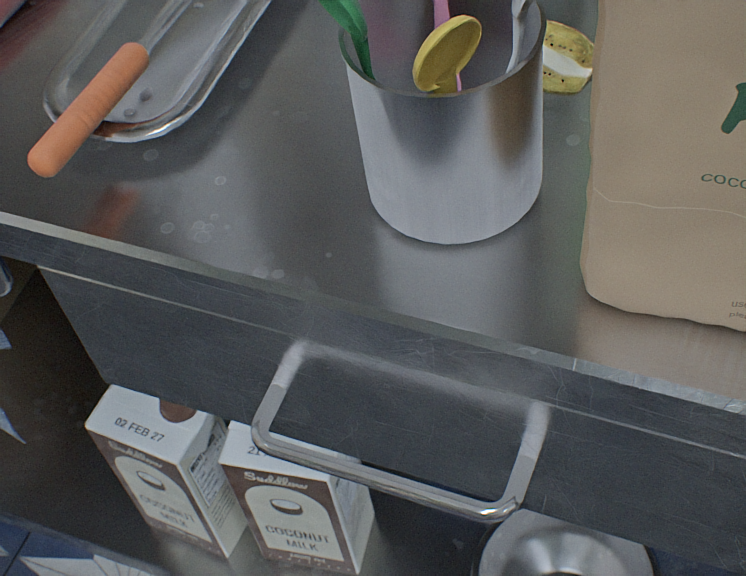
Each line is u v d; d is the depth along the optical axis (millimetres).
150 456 903
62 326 1223
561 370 481
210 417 916
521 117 470
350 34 467
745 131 387
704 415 467
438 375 533
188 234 544
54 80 594
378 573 1010
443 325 495
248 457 884
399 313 501
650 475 532
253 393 627
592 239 459
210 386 642
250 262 529
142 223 552
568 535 990
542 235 518
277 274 523
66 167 582
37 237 567
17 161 589
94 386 1170
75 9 661
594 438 524
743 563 567
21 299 1253
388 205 514
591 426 516
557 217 524
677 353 472
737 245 433
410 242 525
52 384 1178
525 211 520
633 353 474
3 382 1187
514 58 479
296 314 529
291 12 636
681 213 428
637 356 473
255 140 578
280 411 633
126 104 605
